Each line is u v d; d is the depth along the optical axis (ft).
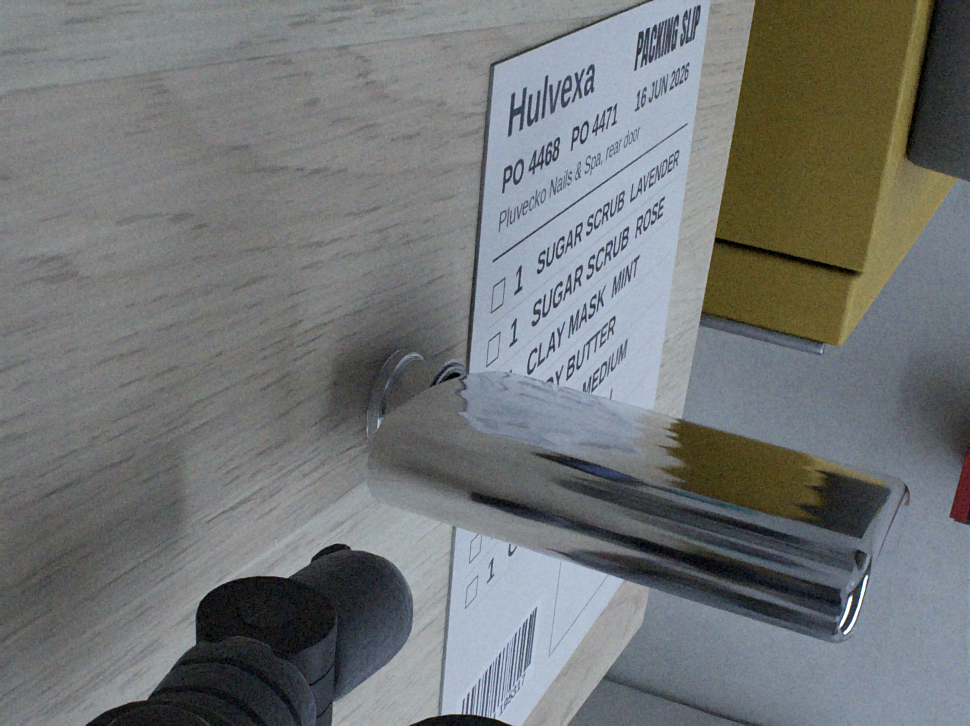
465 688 1.488
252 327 0.900
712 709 6.612
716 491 0.920
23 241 0.671
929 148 2.376
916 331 5.731
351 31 0.919
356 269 1.016
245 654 0.727
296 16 0.851
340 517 1.097
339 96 0.927
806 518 0.897
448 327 1.204
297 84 0.873
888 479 1.035
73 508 0.765
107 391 0.769
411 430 0.971
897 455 5.907
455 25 1.063
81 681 0.812
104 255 0.736
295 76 0.869
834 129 2.243
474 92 1.129
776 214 2.322
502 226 1.250
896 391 5.834
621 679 6.774
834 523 0.895
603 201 1.504
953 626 6.003
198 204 0.806
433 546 1.303
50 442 0.731
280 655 0.738
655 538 0.900
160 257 0.784
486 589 1.468
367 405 1.092
